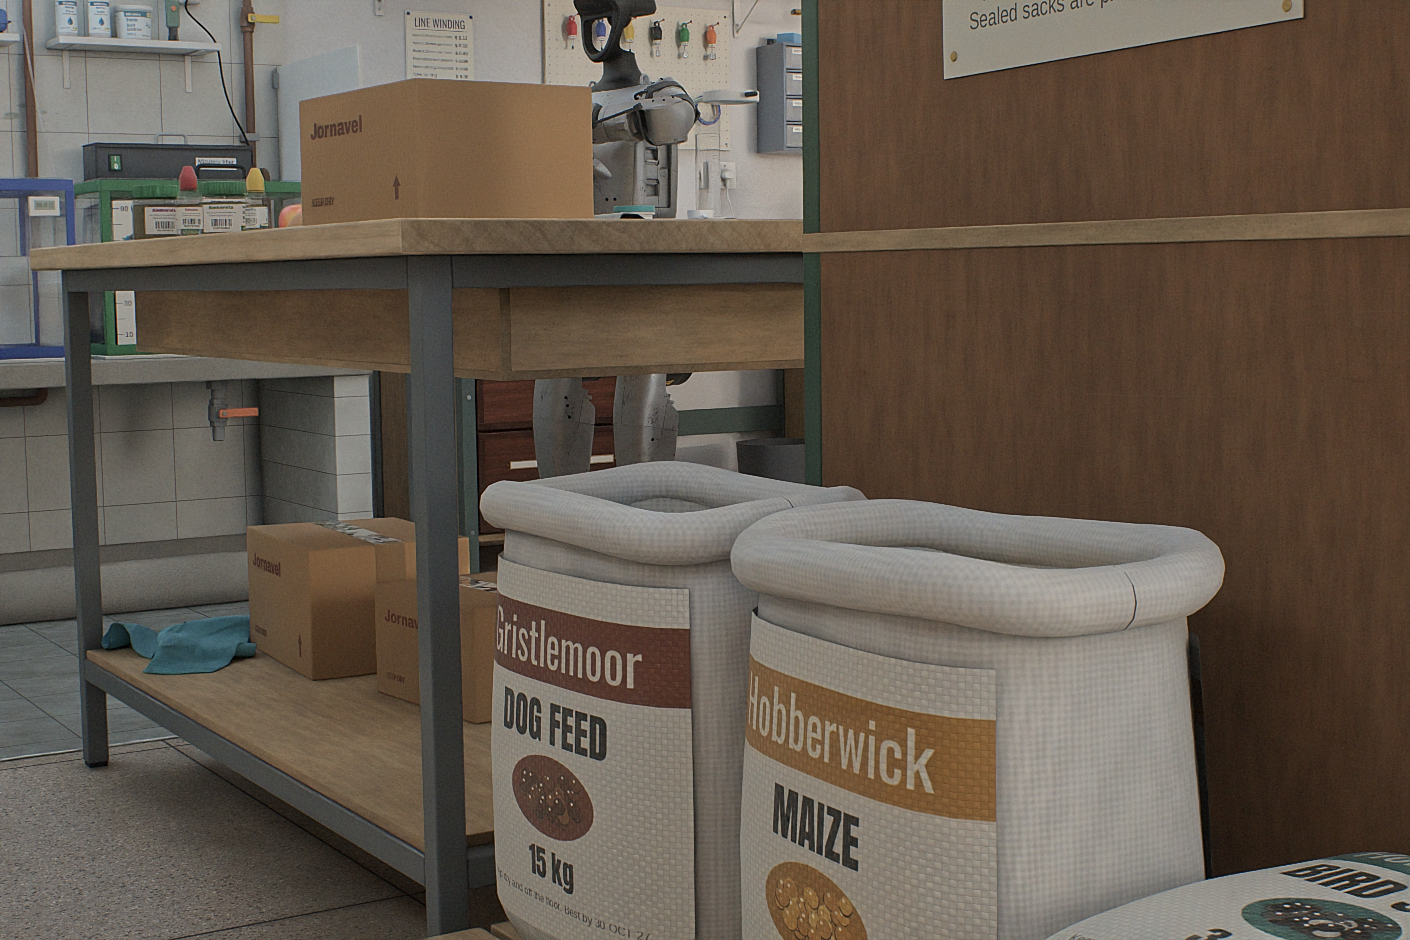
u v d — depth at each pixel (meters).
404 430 5.533
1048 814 1.334
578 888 1.775
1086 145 1.664
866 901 1.394
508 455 5.276
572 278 2.107
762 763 1.523
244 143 5.444
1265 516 1.524
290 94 5.398
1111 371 1.657
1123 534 1.500
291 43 5.508
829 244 1.979
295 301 2.614
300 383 5.241
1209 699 1.586
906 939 1.362
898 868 1.366
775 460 5.945
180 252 2.544
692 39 6.194
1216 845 1.589
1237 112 1.521
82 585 3.227
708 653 1.688
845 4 1.934
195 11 5.342
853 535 1.626
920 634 1.353
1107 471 1.668
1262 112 1.500
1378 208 1.415
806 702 1.459
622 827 1.720
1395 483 1.419
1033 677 1.332
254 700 2.830
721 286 2.256
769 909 1.517
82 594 3.228
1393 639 1.429
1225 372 1.549
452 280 2.033
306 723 2.678
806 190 2.008
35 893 2.586
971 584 1.306
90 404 3.212
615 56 3.405
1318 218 1.459
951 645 1.338
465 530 5.229
